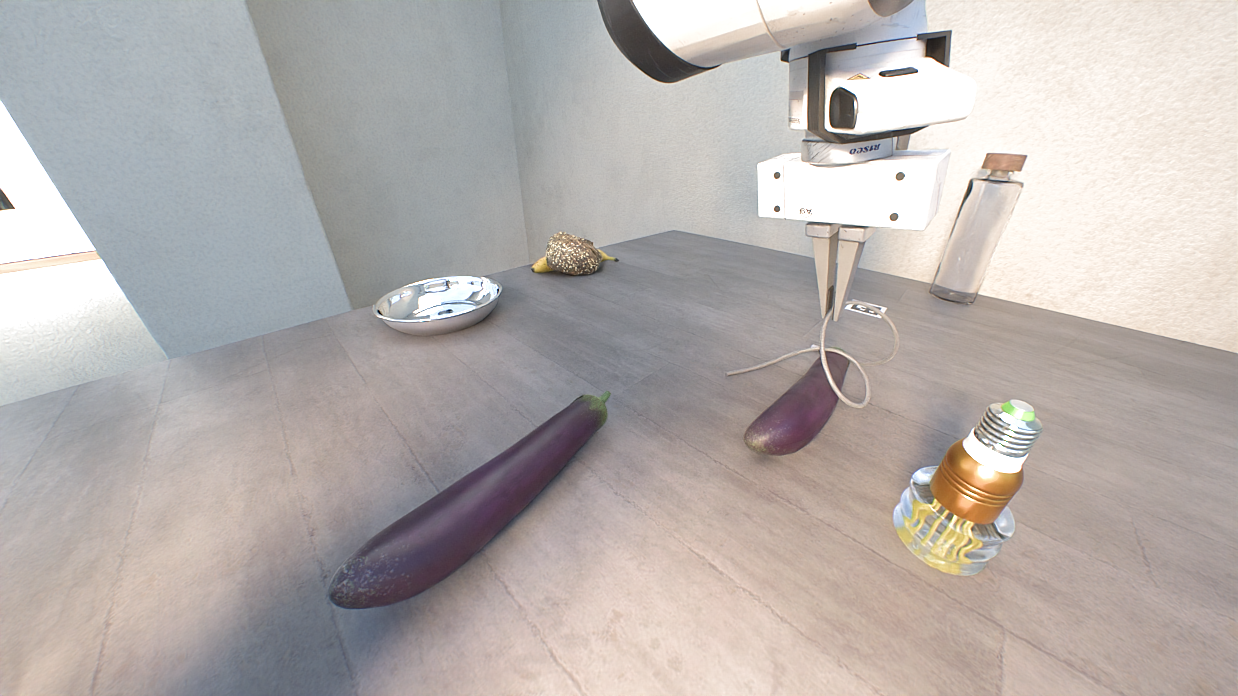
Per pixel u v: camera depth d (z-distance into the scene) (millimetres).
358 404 364
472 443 320
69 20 613
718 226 1111
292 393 378
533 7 1310
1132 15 480
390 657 179
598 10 1124
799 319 560
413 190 1451
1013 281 684
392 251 1470
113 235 741
